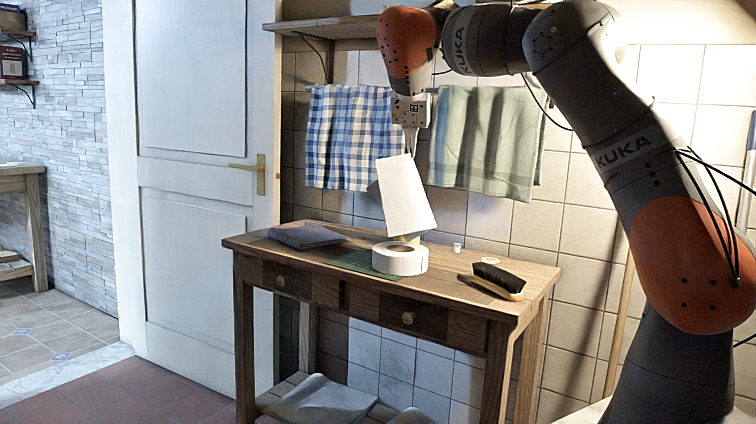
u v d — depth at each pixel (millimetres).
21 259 3269
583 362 1467
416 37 1024
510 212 1526
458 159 1500
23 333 2653
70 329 2739
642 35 1268
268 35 1771
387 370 1869
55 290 3283
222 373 2174
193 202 2116
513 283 1154
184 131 2070
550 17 739
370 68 1723
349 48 1763
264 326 1997
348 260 1422
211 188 2031
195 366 2262
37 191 3136
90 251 2981
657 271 692
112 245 2824
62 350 2501
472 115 1454
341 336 1969
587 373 1465
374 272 1327
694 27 1203
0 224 3711
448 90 1470
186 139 2070
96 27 2616
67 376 2266
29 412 1979
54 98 2971
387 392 1884
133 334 2543
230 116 1926
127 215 2349
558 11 735
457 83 1560
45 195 3209
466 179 1498
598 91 727
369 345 1899
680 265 667
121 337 2640
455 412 1733
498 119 1403
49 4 2855
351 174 1693
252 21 1813
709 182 1230
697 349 760
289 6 1883
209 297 2146
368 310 1330
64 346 2544
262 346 2021
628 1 1274
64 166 3012
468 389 1692
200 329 2210
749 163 1138
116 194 2463
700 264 653
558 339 1499
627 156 737
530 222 1497
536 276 1362
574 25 722
